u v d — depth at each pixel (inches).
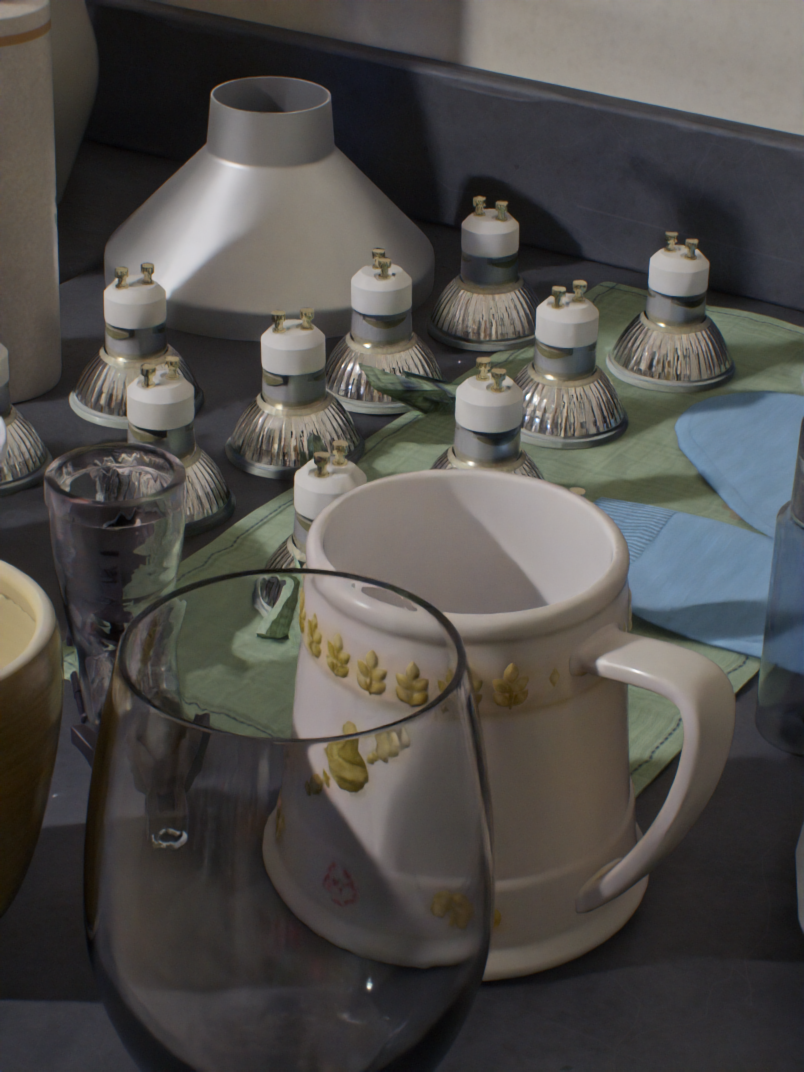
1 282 36.00
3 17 34.35
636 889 26.15
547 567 26.45
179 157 46.29
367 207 40.34
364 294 36.70
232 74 44.95
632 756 28.89
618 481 35.16
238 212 39.51
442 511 26.43
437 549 26.67
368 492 25.90
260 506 34.27
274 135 39.48
